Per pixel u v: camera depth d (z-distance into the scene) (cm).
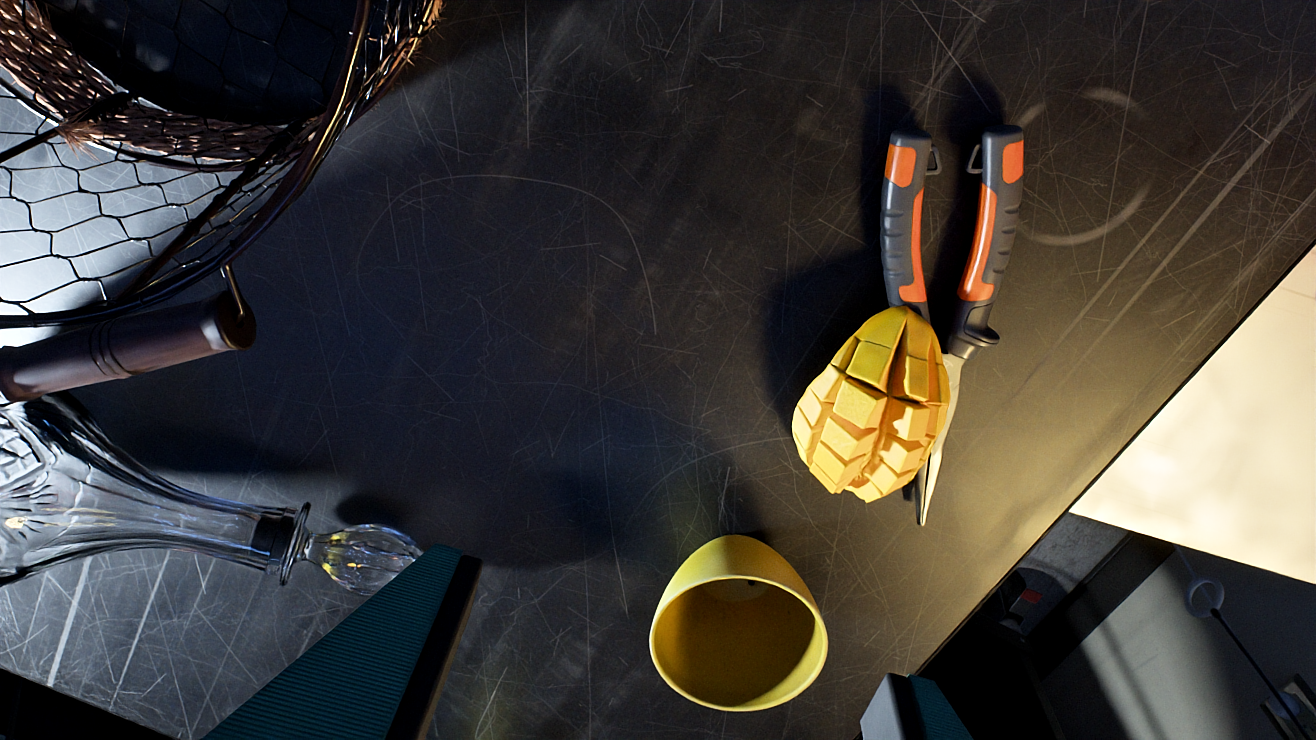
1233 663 129.3
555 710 63.6
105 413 55.4
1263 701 122.2
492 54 44.7
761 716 62.5
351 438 55.0
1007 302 48.5
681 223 47.8
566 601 59.3
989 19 42.5
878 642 59.0
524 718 64.1
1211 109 43.6
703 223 47.7
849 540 55.8
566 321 50.7
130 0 44.8
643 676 61.7
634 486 55.1
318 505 57.3
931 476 51.6
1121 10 42.0
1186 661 136.7
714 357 51.0
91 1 44.9
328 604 60.8
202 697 65.4
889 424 47.1
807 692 61.3
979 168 44.2
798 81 44.3
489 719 64.4
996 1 42.2
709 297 49.5
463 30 44.3
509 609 59.9
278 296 51.2
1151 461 61.6
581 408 53.0
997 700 150.4
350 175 47.9
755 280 48.9
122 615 62.5
